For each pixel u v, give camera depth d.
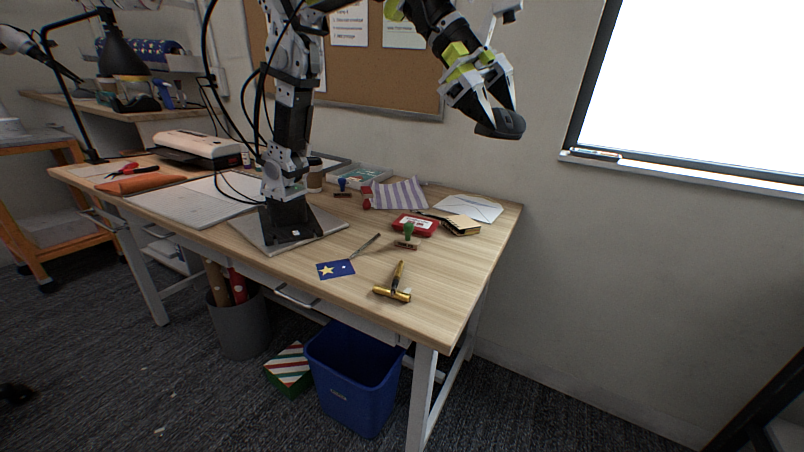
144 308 1.513
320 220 0.789
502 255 1.139
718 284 0.862
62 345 1.298
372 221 0.827
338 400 1.000
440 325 0.505
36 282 1.626
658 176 0.810
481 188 1.072
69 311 1.465
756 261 0.803
